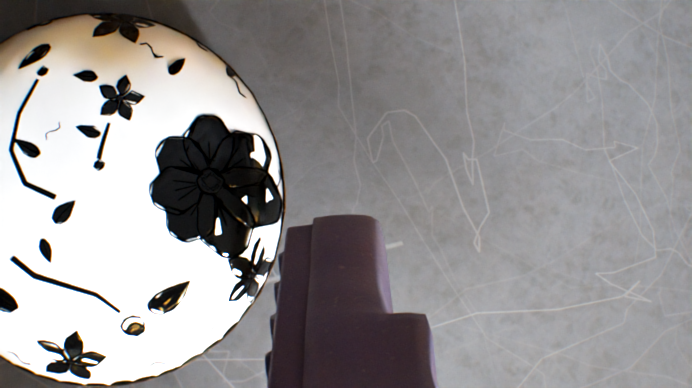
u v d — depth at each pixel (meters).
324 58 0.217
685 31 0.233
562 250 0.220
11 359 0.181
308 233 0.135
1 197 0.175
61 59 0.181
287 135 0.213
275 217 0.189
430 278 0.215
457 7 0.224
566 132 0.224
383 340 0.105
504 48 0.224
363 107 0.217
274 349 0.107
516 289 0.217
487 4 0.225
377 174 0.216
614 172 0.225
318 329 0.108
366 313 0.111
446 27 0.223
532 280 0.218
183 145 0.182
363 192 0.215
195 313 0.181
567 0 0.229
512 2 0.226
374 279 0.123
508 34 0.225
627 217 0.224
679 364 0.222
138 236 0.178
